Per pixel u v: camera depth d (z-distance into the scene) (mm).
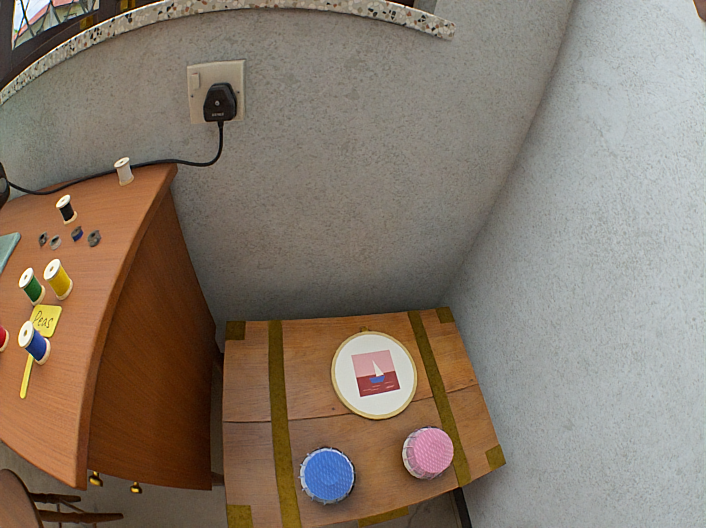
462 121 445
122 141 319
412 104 411
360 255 652
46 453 73
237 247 555
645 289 244
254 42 291
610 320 311
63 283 161
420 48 340
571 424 361
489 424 487
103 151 312
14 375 87
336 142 440
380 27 310
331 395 489
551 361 439
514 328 554
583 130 334
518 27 307
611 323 308
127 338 240
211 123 361
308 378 503
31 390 94
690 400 124
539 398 457
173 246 403
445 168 518
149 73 264
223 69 280
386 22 305
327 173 480
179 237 431
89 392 135
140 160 357
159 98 299
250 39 286
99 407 159
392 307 849
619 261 295
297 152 438
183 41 253
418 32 320
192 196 442
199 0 202
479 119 445
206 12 223
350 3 258
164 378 328
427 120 437
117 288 206
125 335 236
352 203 540
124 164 279
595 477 267
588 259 361
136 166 325
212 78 284
